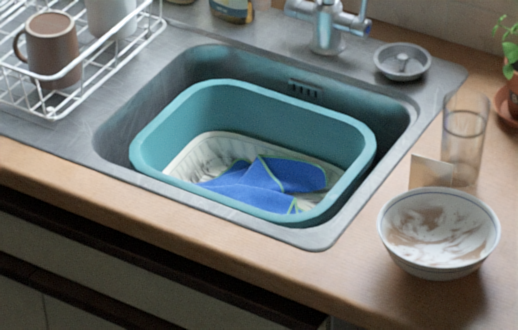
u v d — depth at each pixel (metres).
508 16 2.143
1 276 2.202
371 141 2.092
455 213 1.855
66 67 2.087
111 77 2.172
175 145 2.181
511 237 1.864
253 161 2.228
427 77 2.149
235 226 1.887
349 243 1.858
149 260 1.935
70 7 2.331
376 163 2.203
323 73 2.173
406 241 1.842
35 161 2.001
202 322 1.995
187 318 2.008
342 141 2.149
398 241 1.835
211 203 1.920
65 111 2.061
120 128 2.123
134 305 2.059
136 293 2.039
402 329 1.744
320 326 1.863
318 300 1.795
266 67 2.220
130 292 2.045
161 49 2.231
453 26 2.208
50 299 2.166
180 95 2.189
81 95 2.080
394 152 2.004
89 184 1.960
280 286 1.819
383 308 1.762
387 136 2.162
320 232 1.871
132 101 2.133
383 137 2.168
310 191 2.186
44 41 2.049
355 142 2.128
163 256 1.941
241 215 1.900
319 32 2.178
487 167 1.980
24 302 2.210
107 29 2.187
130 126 2.147
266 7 1.949
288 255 1.841
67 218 2.006
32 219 2.022
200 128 2.229
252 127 2.230
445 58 2.194
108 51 2.226
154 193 1.942
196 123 2.219
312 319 1.842
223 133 2.235
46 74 2.086
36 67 2.085
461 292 1.783
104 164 1.990
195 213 1.909
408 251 1.833
